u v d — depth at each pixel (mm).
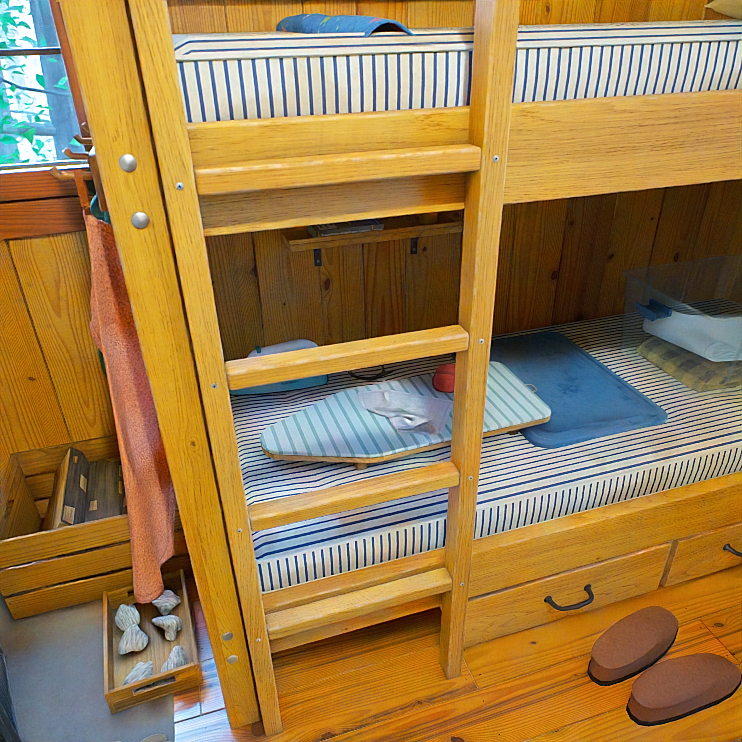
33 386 1708
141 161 742
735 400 1631
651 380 1734
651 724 1301
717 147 997
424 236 1850
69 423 1792
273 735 1307
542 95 918
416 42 843
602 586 1506
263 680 1209
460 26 1596
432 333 966
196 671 1385
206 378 861
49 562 1521
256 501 1317
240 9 1432
